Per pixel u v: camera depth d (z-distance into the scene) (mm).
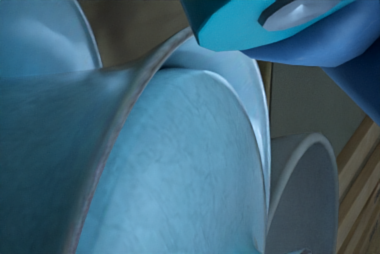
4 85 159
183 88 145
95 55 216
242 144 159
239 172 155
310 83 474
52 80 155
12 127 143
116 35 277
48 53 206
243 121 164
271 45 60
